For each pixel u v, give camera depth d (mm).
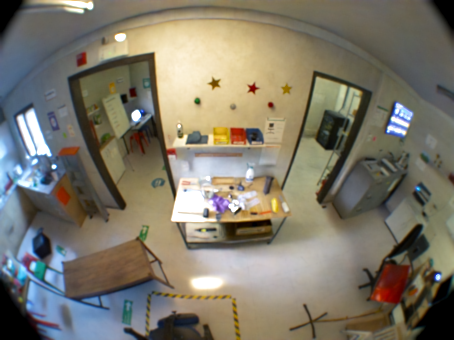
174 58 1042
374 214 2113
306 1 501
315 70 1157
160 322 739
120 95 2734
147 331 775
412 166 1593
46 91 847
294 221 2182
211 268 1579
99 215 1936
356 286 1127
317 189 2627
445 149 720
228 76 1180
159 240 1816
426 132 1184
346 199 2067
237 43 1016
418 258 894
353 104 3307
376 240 1641
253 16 850
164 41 942
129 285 813
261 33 968
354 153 1792
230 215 1379
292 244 1855
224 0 675
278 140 1588
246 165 1761
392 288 359
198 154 1600
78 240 1446
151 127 4117
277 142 1609
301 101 1345
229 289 1365
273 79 1213
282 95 1305
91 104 1965
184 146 1297
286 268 1567
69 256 1166
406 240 712
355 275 1271
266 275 1508
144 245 1191
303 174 3162
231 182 1743
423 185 1192
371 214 2127
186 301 1196
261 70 1163
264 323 996
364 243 1663
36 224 1225
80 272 666
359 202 1808
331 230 1983
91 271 723
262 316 1073
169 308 1088
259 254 1754
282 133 1546
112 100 2294
